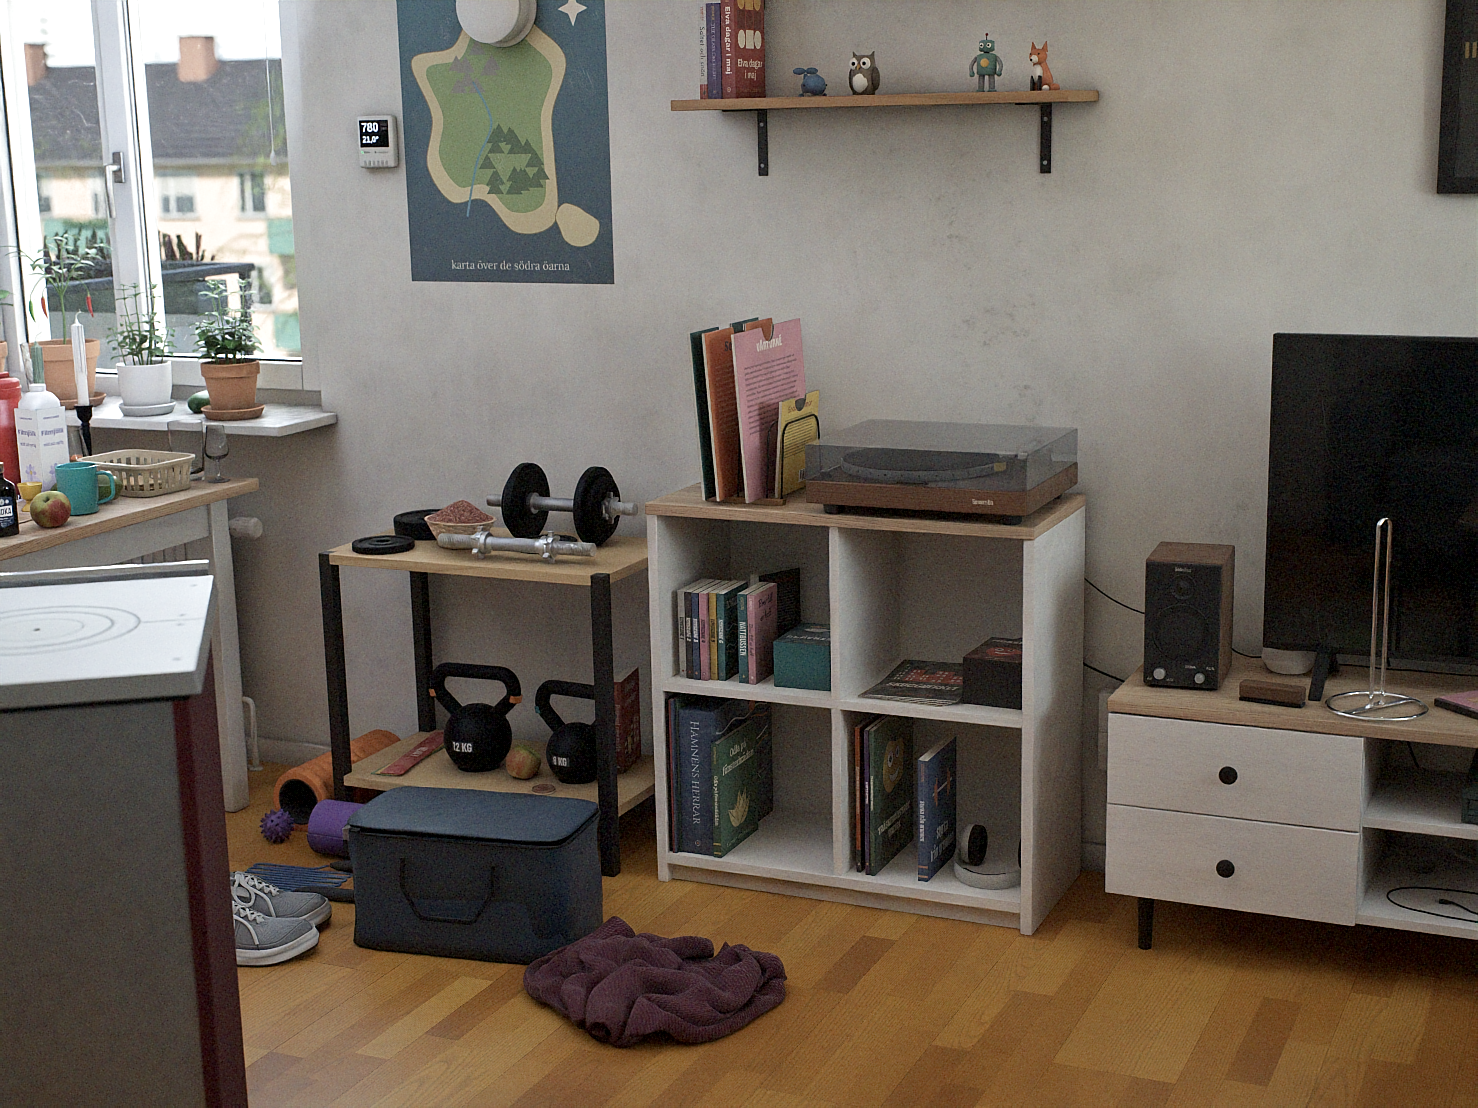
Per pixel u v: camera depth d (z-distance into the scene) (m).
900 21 3.922
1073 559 3.874
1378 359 3.476
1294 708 3.505
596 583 3.999
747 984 3.463
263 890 3.882
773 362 3.947
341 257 4.556
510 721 4.620
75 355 4.467
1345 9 3.589
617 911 3.946
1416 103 3.572
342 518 4.698
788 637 3.962
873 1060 3.303
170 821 2.511
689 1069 3.286
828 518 3.777
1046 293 3.912
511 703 4.324
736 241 4.155
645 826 4.416
